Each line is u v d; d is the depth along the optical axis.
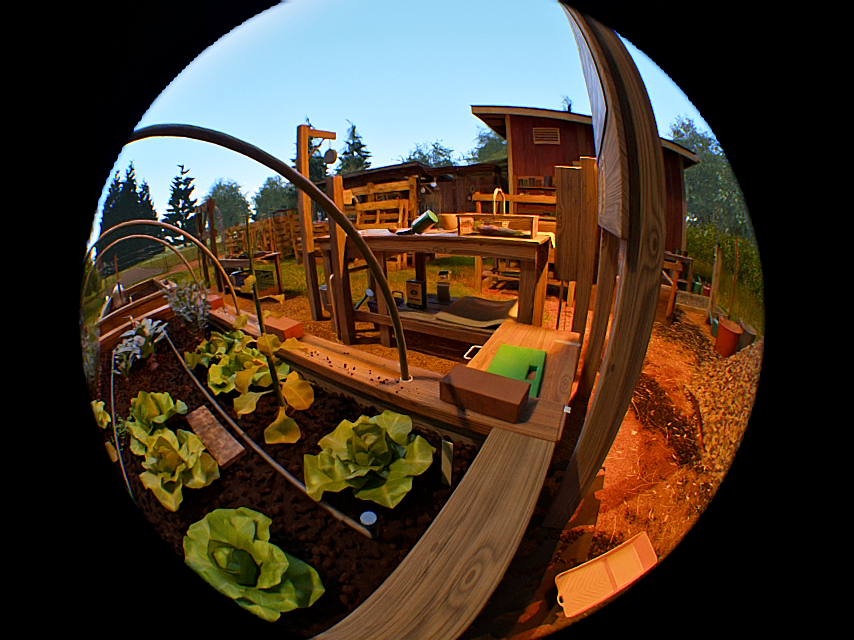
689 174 7.813
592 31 0.264
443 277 2.296
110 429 0.445
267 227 6.716
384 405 0.760
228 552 0.238
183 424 0.642
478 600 0.225
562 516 0.734
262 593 0.204
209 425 0.629
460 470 0.555
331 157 2.566
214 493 0.435
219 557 0.219
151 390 0.754
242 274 4.108
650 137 0.342
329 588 0.289
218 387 0.772
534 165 4.667
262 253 3.475
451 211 8.739
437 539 0.335
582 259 1.418
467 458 0.590
